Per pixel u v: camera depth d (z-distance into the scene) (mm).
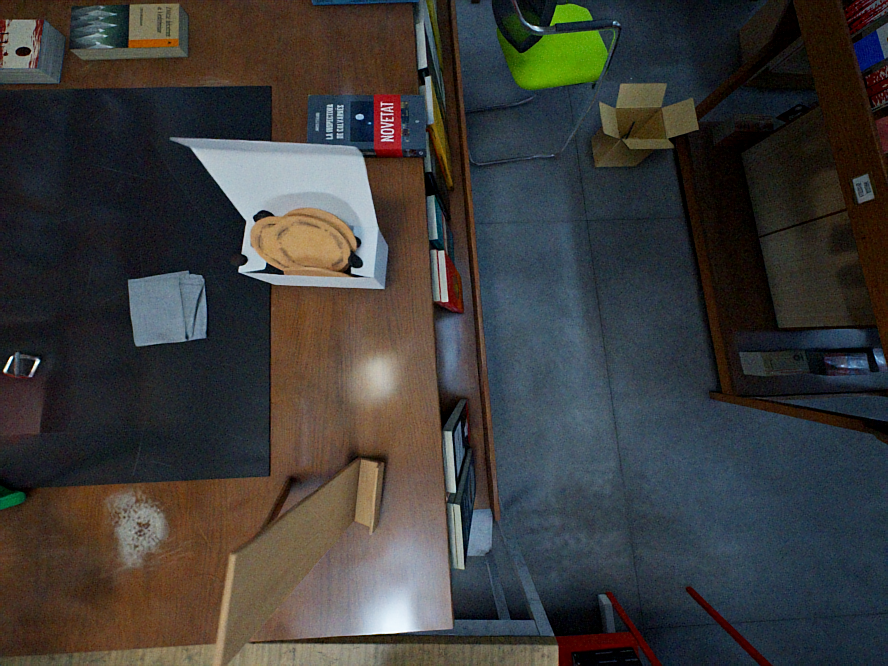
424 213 437
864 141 700
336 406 399
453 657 508
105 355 399
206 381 397
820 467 1255
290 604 368
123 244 419
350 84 462
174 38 446
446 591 373
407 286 423
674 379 1290
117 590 366
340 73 464
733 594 1185
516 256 1347
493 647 511
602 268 1348
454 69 716
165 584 368
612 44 855
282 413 397
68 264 414
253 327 408
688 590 1170
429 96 486
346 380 404
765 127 1209
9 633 358
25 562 368
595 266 1349
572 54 949
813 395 1190
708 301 1266
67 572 367
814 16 772
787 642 1166
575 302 1325
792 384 1173
